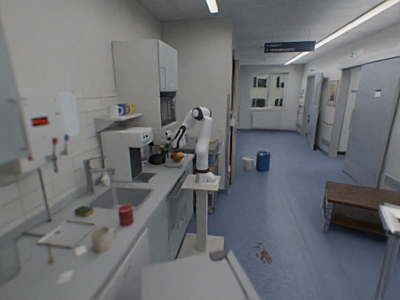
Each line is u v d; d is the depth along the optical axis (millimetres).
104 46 1833
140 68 1941
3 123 766
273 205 3242
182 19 2981
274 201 3358
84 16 1588
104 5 1810
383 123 3378
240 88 8770
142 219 1320
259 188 3806
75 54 1517
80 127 1590
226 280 946
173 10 2644
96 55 1737
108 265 971
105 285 940
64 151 1144
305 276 2004
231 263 1039
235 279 951
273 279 1971
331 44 4681
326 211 2545
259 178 4238
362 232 2623
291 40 4276
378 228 2433
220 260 1058
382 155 3400
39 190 1279
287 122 8794
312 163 5089
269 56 6297
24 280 900
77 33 1528
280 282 1941
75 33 1510
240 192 3661
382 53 3459
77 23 1524
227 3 2442
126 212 1231
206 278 956
